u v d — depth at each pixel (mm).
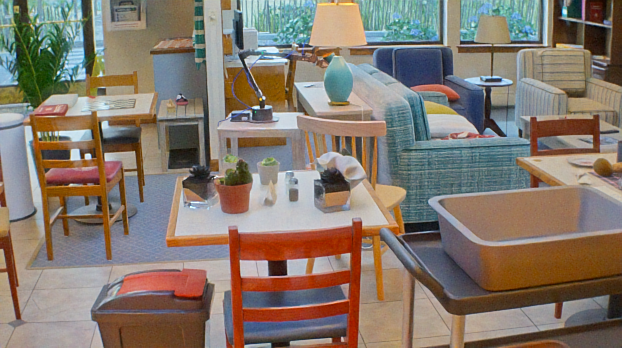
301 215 2631
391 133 4204
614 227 1894
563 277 1732
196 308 2611
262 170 2973
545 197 2031
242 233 2161
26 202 4954
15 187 4859
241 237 2163
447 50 6778
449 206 1979
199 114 5956
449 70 6798
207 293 2744
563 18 8007
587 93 6640
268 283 2222
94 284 3910
